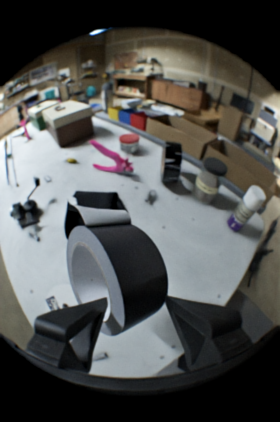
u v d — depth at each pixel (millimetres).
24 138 808
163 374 250
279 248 1104
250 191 304
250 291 900
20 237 373
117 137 703
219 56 1480
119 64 3403
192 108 2694
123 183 506
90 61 3197
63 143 645
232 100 1911
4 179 540
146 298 104
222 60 1529
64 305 267
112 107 847
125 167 492
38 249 357
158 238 391
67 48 2266
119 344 235
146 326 264
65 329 50
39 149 673
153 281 112
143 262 114
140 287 102
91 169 550
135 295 97
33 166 580
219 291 304
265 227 1266
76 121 608
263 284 913
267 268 998
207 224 418
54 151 645
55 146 676
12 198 466
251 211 319
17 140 811
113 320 100
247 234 396
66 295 271
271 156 2214
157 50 2301
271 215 1364
